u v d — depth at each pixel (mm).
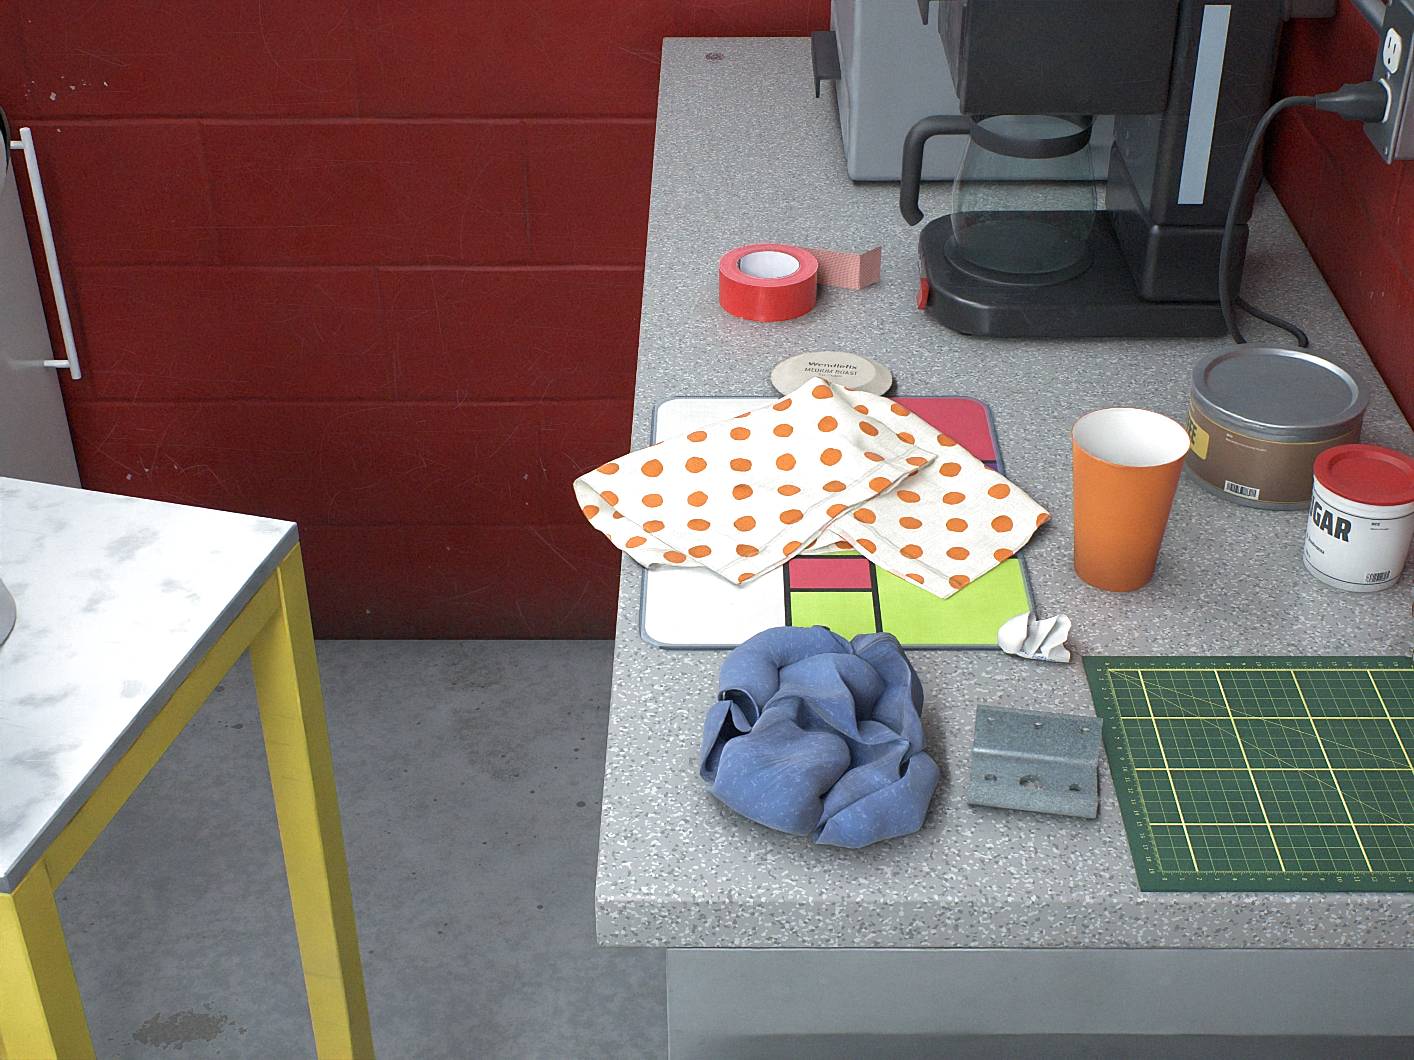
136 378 2607
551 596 2797
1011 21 1510
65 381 2610
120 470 2687
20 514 1455
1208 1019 1160
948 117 1657
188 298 2540
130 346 2580
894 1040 1172
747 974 1143
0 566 1398
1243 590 1360
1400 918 1113
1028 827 1158
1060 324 1655
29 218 2480
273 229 2485
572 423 2639
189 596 1365
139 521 1446
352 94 2385
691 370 1631
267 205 2467
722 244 1836
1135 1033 1167
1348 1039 1168
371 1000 2258
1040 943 1126
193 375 2603
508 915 2371
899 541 1401
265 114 2400
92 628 1334
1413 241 1548
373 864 2448
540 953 2318
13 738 1236
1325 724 1232
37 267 2518
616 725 1240
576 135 2411
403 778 2585
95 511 1458
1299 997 1149
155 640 1322
